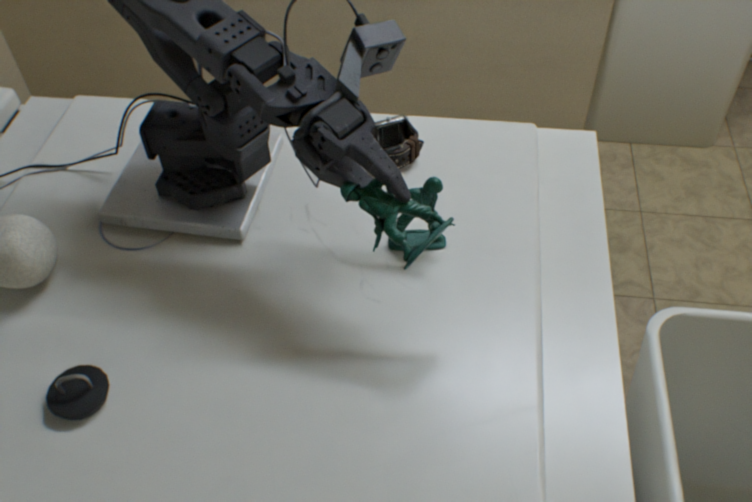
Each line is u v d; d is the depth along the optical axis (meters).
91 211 0.741
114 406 0.592
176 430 0.576
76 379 0.595
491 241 0.703
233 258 0.695
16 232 0.634
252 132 0.667
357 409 0.586
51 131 0.859
